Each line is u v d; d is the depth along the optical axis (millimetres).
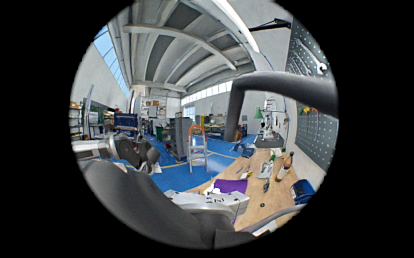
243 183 248
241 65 5993
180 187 761
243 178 294
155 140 3834
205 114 10099
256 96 5310
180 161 1978
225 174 436
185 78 10173
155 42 1678
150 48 1960
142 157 91
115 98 1692
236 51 3980
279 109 932
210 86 9568
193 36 2155
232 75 7084
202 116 9803
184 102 14721
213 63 6722
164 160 1809
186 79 10526
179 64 6047
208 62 6570
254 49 220
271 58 336
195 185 909
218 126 5496
